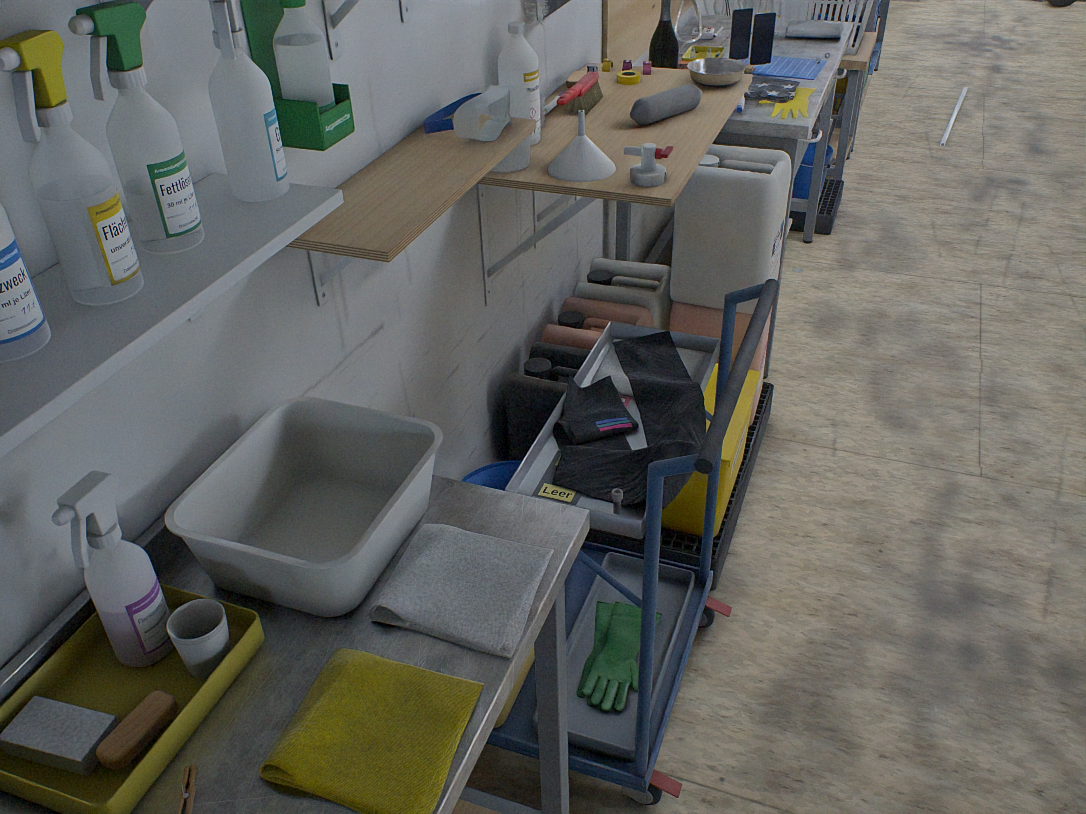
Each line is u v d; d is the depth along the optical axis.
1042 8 7.214
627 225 3.096
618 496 1.528
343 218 1.475
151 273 1.049
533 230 2.508
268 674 1.159
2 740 1.056
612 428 1.722
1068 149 4.871
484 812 1.808
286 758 1.034
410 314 1.924
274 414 1.403
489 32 2.035
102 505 1.059
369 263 1.733
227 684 1.136
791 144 2.768
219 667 1.114
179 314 0.985
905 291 3.708
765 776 2.011
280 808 1.014
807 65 3.164
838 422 3.024
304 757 1.044
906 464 2.844
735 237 2.494
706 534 2.203
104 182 0.938
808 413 3.067
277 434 1.412
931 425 2.998
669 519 2.451
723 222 2.484
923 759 2.036
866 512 2.675
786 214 2.888
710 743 2.080
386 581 1.281
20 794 1.022
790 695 2.177
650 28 3.155
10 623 1.109
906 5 7.420
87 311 0.982
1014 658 2.248
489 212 2.210
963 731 2.090
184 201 1.065
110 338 0.936
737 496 2.578
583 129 1.966
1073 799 1.954
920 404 3.092
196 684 1.146
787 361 3.322
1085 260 3.878
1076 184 4.506
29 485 1.098
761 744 2.074
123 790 0.993
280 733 1.090
